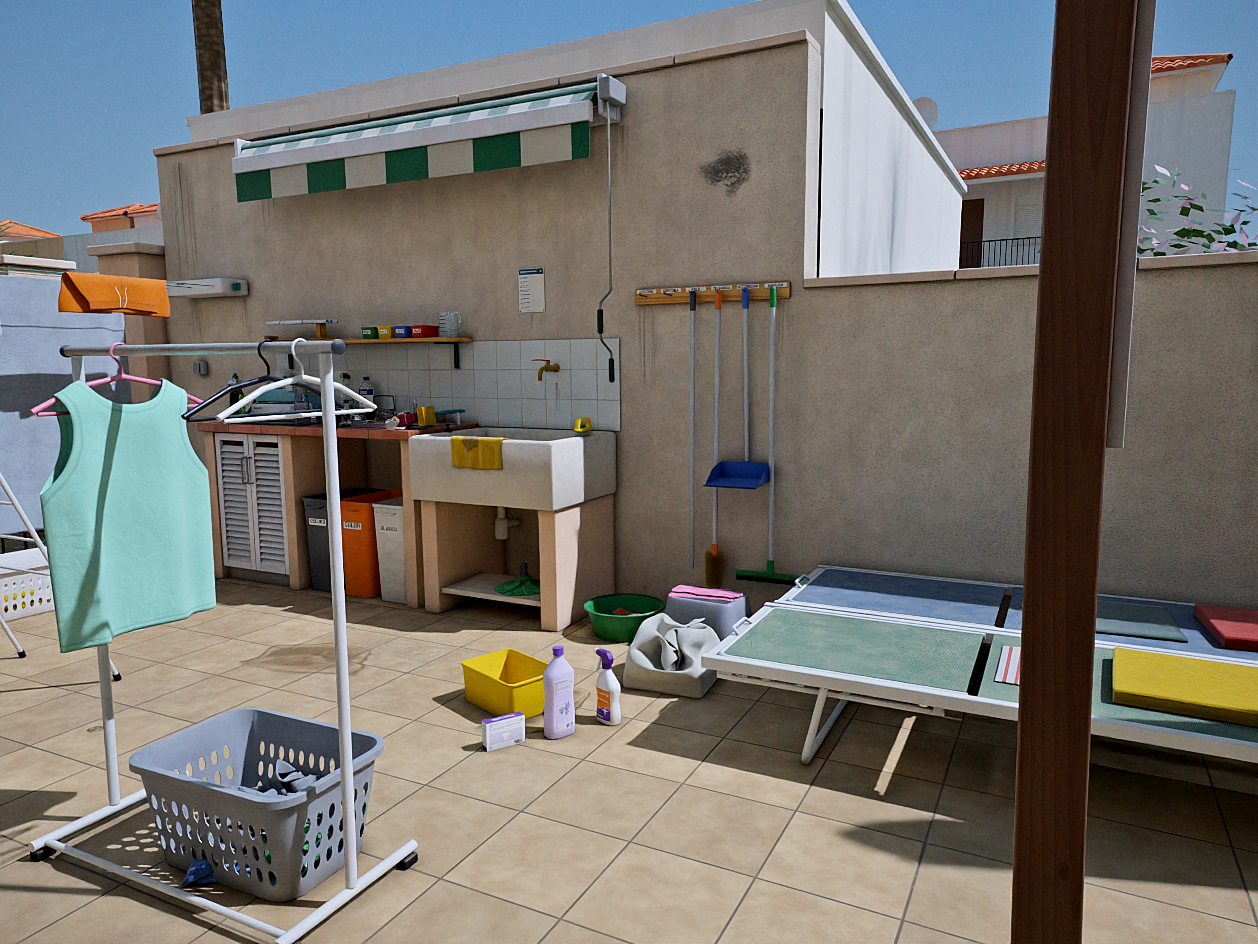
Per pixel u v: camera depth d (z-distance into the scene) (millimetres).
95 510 2004
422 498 4026
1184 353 3098
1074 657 1185
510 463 3772
